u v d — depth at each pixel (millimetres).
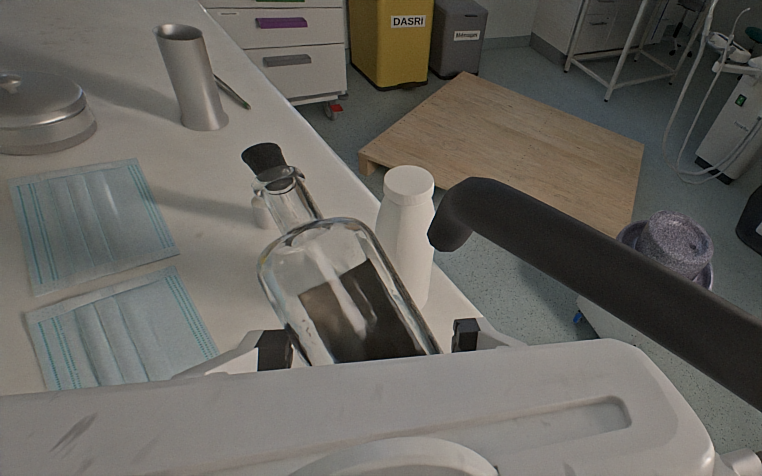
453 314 480
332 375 124
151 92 578
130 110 544
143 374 346
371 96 2189
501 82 2773
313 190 545
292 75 1651
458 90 2291
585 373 146
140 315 376
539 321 1513
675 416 128
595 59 3651
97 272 389
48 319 353
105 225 424
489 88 2420
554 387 135
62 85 472
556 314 1559
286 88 1665
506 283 1589
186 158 518
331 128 1908
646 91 3486
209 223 465
